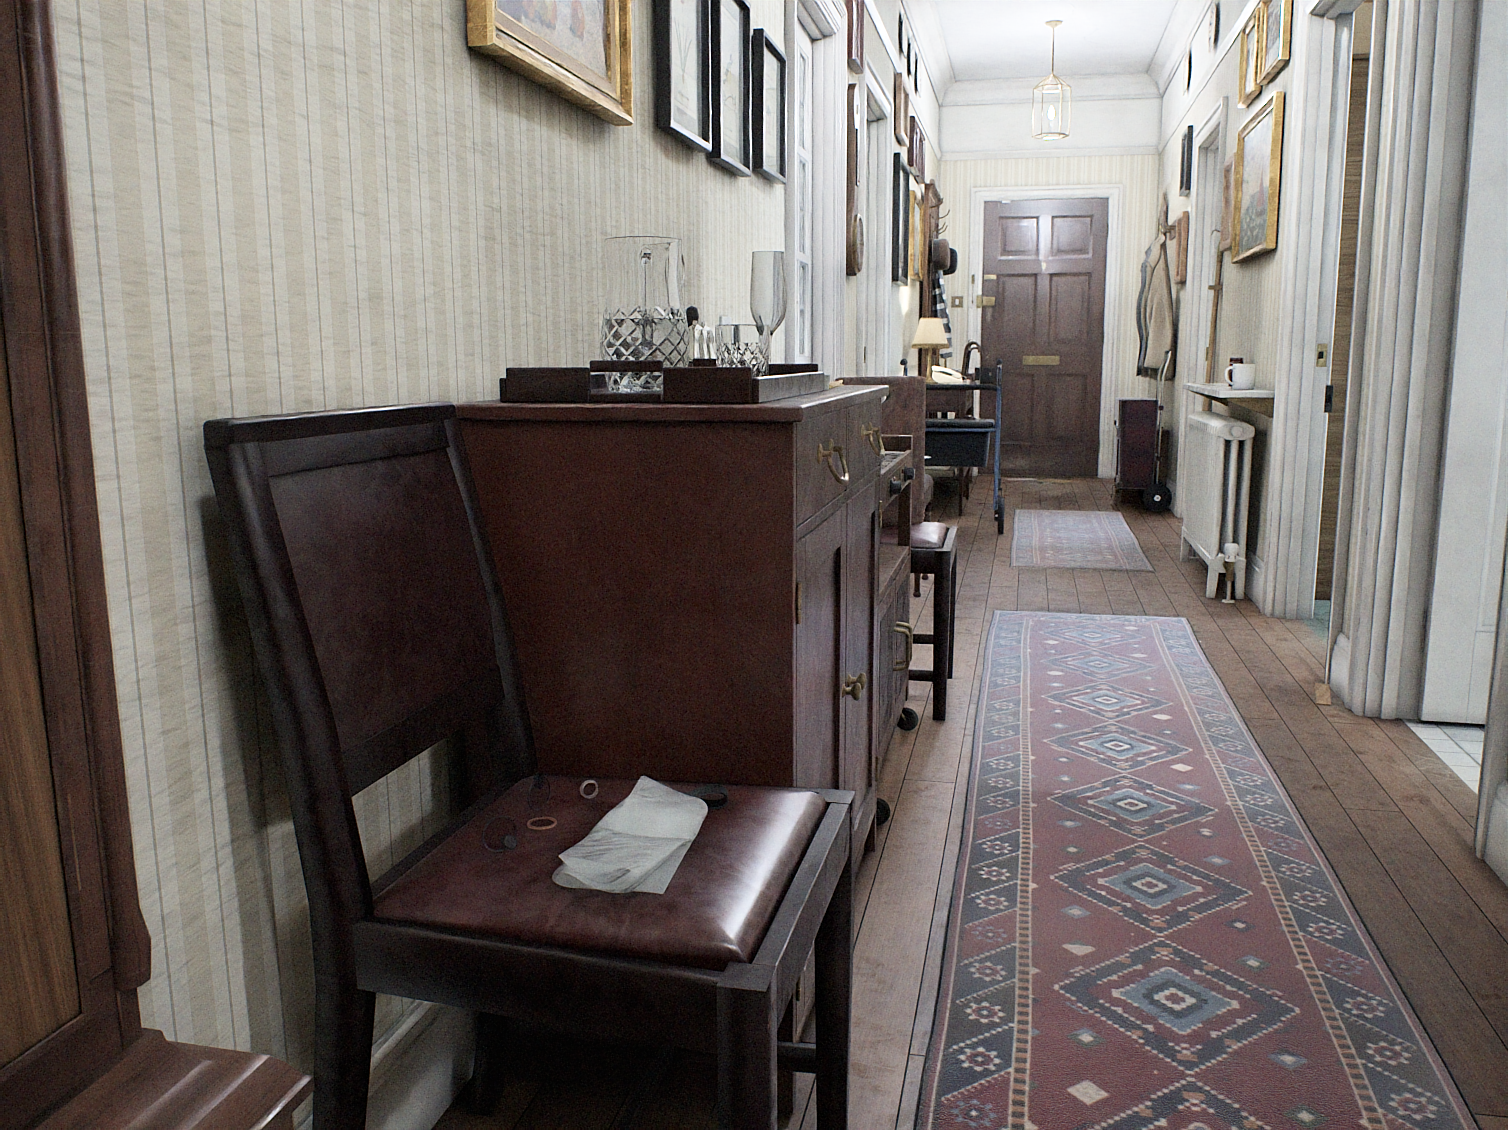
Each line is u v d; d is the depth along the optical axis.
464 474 1.364
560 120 1.815
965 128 8.862
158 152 0.979
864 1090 1.542
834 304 4.383
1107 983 1.791
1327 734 2.971
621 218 2.101
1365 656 3.094
